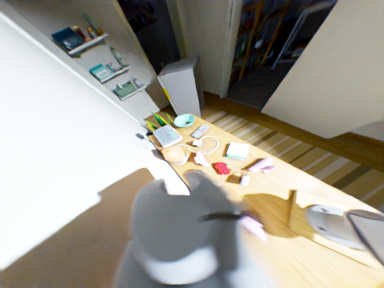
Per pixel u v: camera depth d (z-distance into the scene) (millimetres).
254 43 1586
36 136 106
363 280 197
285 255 239
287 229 261
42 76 228
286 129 1158
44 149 102
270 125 1244
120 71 1184
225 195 60
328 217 228
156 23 2024
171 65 1162
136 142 357
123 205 119
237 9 878
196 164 436
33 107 135
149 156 359
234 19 927
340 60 639
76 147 136
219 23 1011
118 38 1079
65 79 337
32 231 59
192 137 528
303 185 299
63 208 77
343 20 550
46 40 820
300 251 236
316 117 934
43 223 64
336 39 603
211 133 507
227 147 439
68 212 78
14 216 59
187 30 1308
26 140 96
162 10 1820
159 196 72
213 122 1538
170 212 53
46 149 103
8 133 89
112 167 159
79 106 249
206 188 72
